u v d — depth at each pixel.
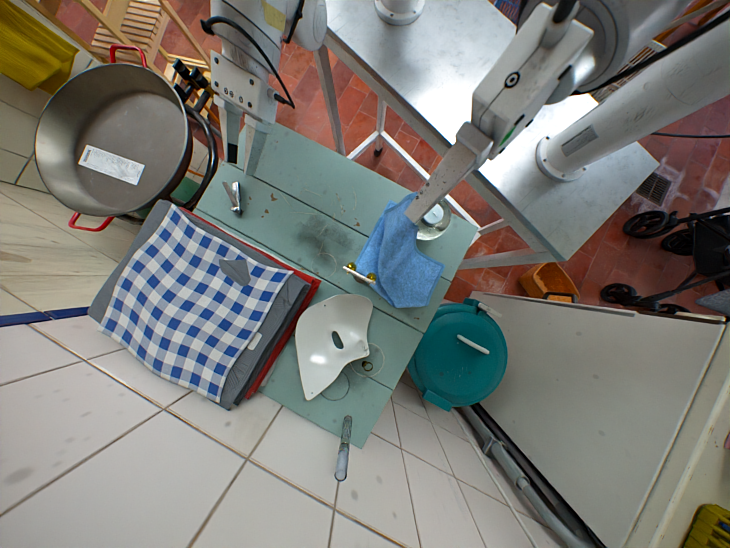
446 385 0.505
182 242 0.265
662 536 0.269
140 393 0.239
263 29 0.188
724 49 0.170
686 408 0.302
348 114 1.181
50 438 0.167
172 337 0.259
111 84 0.405
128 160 0.412
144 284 0.261
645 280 1.129
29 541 0.123
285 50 1.202
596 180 0.359
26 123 0.523
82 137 0.416
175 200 0.676
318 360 0.296
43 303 0.277
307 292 0.286
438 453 0.421
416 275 0.335
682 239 1.052
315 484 0.245
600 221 0.356
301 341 0.291
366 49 0.373
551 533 0.361
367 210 0.343
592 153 0.296
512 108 0.096
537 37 0.084
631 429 0.343
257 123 0.235
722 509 0.261
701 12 0.555
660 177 1.156
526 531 0.300
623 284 1.028
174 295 0.262
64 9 1.224
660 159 1.161
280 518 0.198
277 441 0.272
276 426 0.292
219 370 0.257
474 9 0.376
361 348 0.323
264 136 0.260
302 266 0.339
